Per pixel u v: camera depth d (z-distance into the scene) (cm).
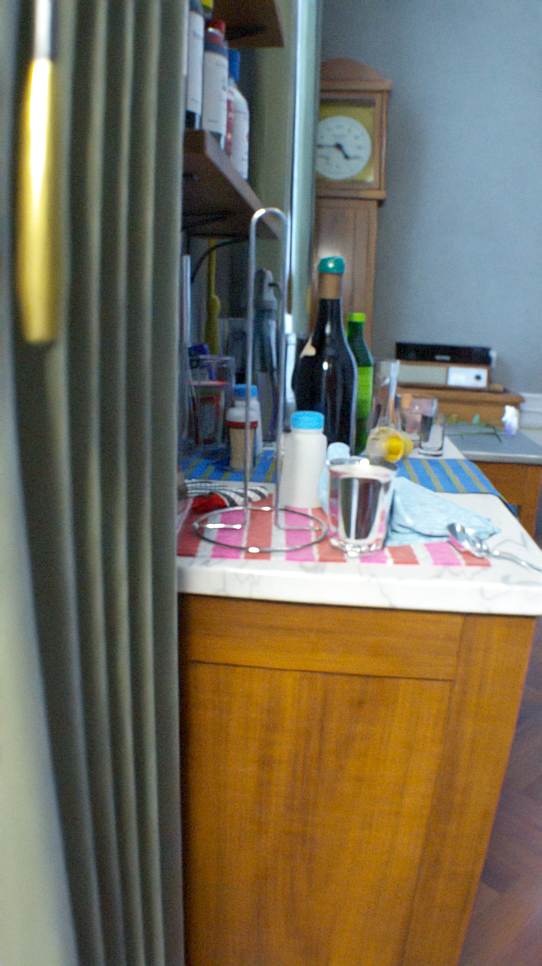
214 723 69.4
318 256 306.4
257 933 76.9
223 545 66.2
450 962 73.8
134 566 48.9
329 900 74.0
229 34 117.5
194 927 78.0
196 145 58.1
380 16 300.4
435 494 81.7
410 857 70.9
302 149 262.5
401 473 98.9
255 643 65.7
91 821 46.1
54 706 39.0
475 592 60.0
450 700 65.2
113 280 40.0
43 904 33.0
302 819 71.2
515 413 175.3
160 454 54.3
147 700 52.0
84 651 42.4
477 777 66.4
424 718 66.1
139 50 39.8
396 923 73.8
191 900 76.8
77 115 34.3
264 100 134.8
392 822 69.9
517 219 317.0
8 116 26.5
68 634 38.3
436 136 312.2
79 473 39.4
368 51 305.7
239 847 73.4
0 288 27.1
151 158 41.8
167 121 47.4
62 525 36.6
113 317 40.5
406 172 318.8
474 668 63.4
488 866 121.4
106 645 46.1
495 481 161.2
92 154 34.9
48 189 26.1
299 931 76.0
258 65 132.6
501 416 298.0
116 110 37.3
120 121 37.5
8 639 29.3
